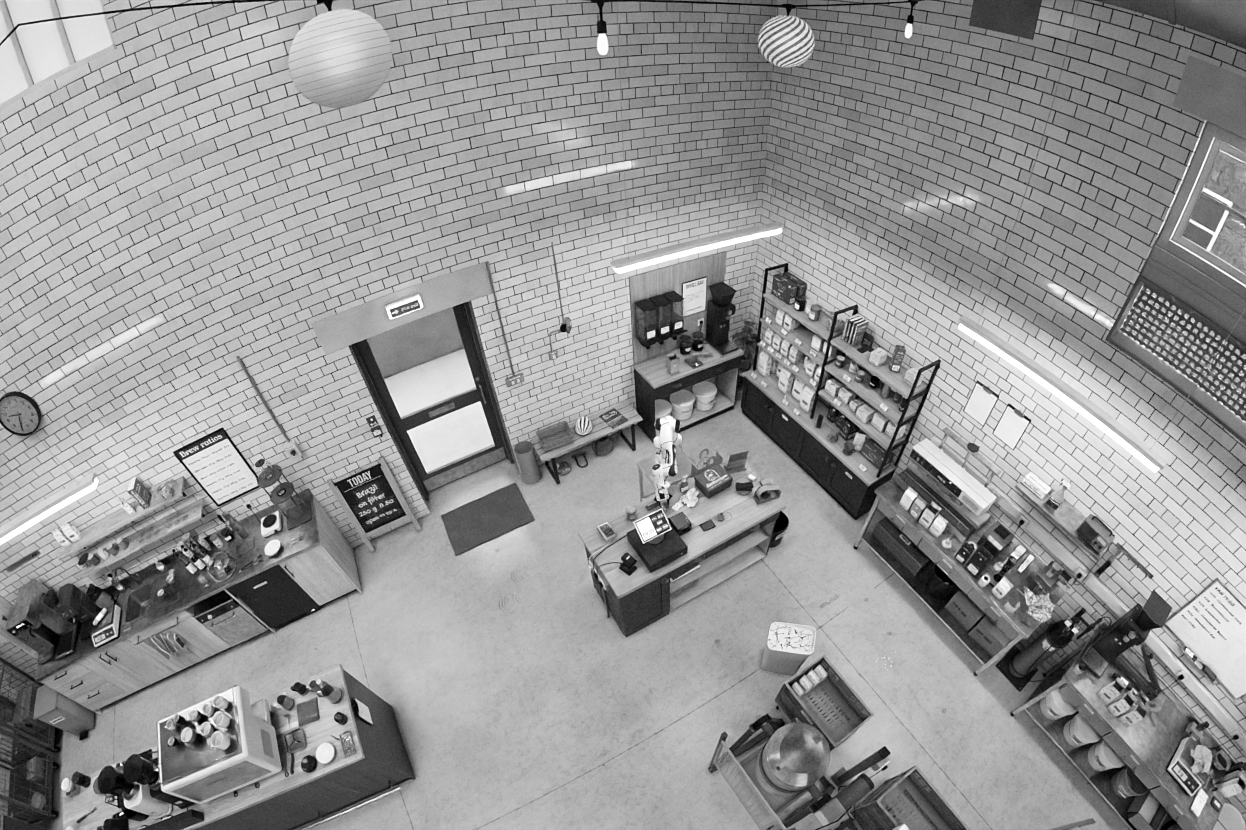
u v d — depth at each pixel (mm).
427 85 2844
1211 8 1175
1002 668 4043
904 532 4254
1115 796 2936
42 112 1449
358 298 3560
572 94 3414
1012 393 3498
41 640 2842
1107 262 2468
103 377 2601
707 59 3714
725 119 4204
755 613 4569
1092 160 2262
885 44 3030
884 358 4362
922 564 4415
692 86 3832
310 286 3276
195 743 2313
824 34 3404
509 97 3197
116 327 2499
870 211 3960
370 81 1214
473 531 5187
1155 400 2502
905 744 3683
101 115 1719
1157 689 2794
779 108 4231
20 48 1191
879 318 4406
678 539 3930
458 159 3315
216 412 3354
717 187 4676
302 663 4110
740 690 4082
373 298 3632
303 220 2958
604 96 3547
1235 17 1104
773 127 4414
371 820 3242
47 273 1976
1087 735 3133
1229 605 2302
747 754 3480
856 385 4660
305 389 3736
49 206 1780
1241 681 2262
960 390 3936
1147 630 2736
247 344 3224
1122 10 1638
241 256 2834
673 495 4354
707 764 3670
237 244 2769
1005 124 2629
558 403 5406
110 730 3323
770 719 3240
